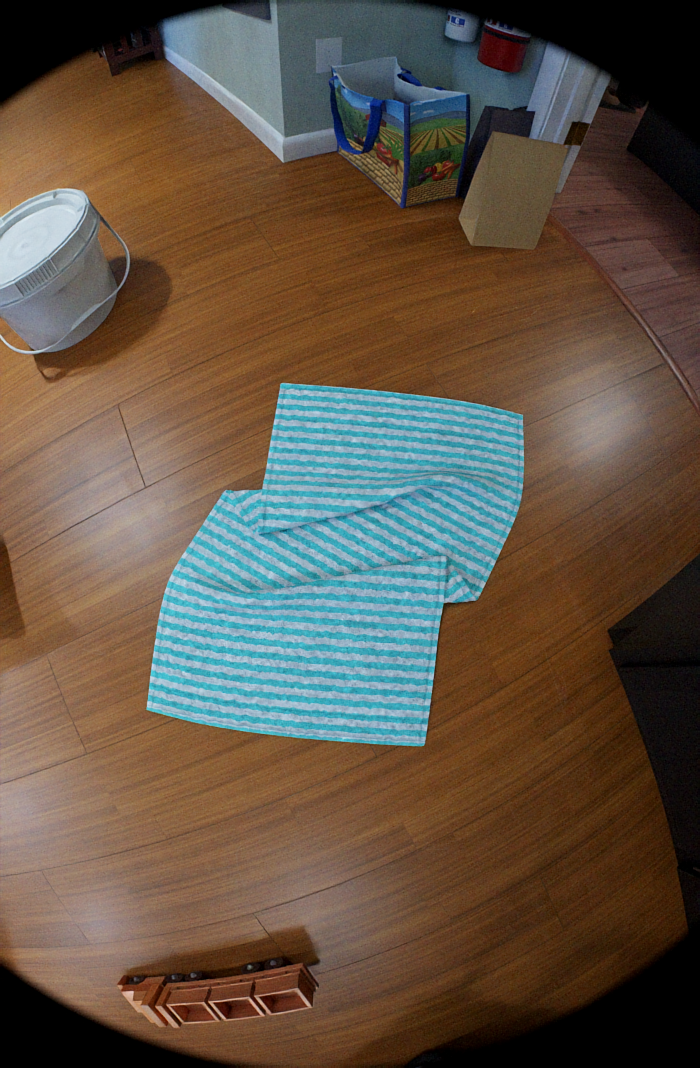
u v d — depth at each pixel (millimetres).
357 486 799
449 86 903
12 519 804
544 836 676
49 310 757
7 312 718
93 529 801
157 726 725
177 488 818
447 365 879
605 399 871
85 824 675
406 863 671
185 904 644
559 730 724
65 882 639
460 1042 539
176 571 781
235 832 684
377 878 664
